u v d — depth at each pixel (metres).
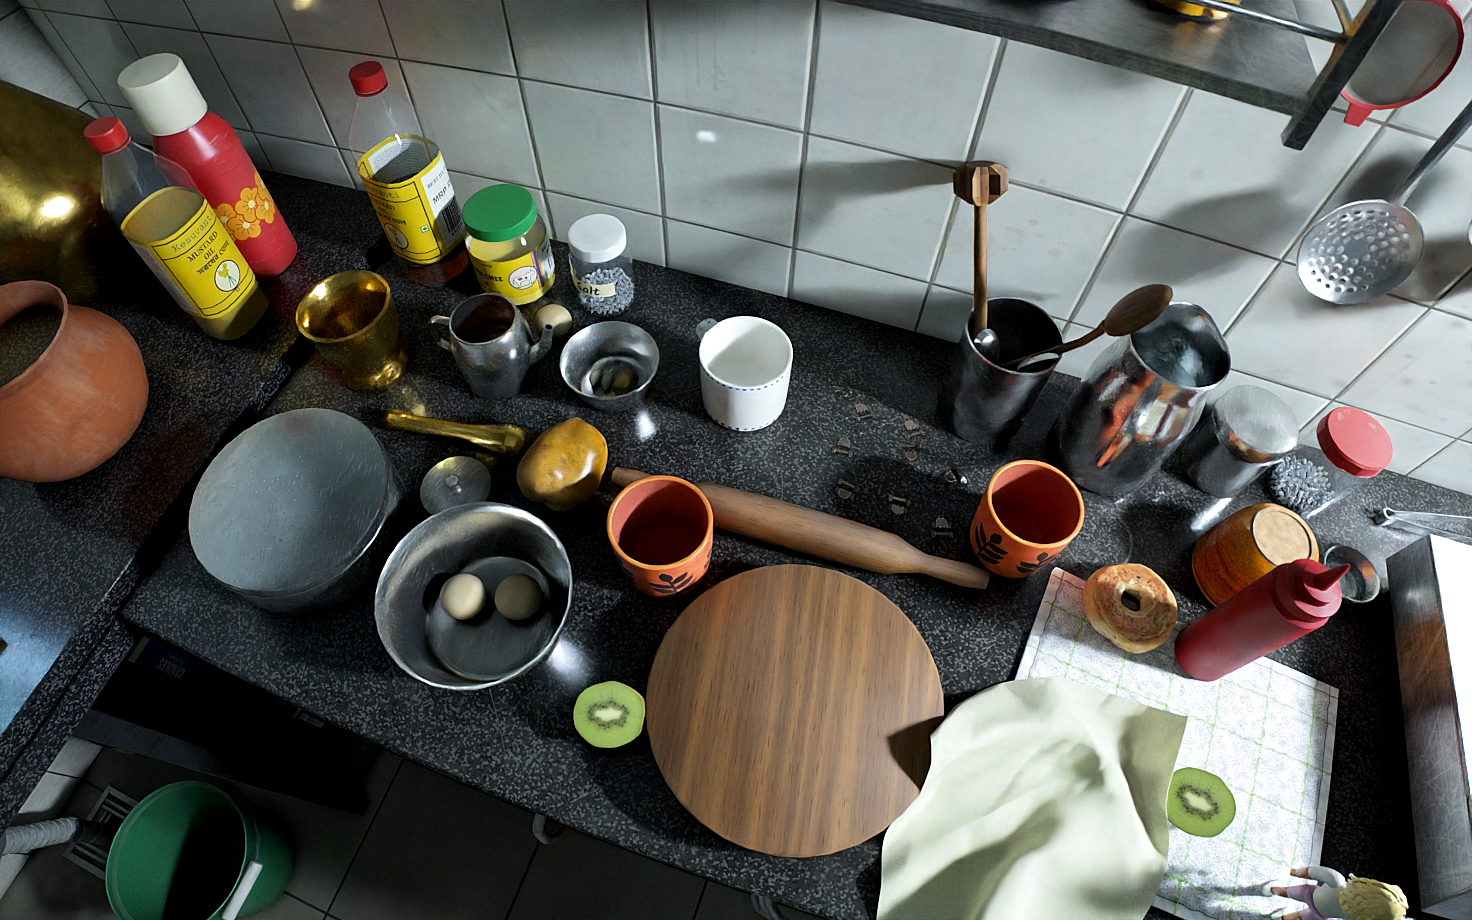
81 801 1.263
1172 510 0.744
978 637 0.671
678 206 0.828
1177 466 0.773
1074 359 0.816
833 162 0.716
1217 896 0.542
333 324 0.793
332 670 0.641
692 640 0.627
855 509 0.741
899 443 0.784
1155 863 0.556
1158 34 0.396
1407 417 0.707
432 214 0.811
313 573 0.618
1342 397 0.720
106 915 1.162
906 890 0.549
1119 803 0.569
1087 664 0.653
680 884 1.245
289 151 0.956
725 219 0.822
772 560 0.711
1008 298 0.731
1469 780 0.511
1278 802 0.581
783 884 0.558
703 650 0.623
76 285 0.808
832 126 0.683
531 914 1.209
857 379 0.828
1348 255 0.570
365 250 0.900
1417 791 0.555
